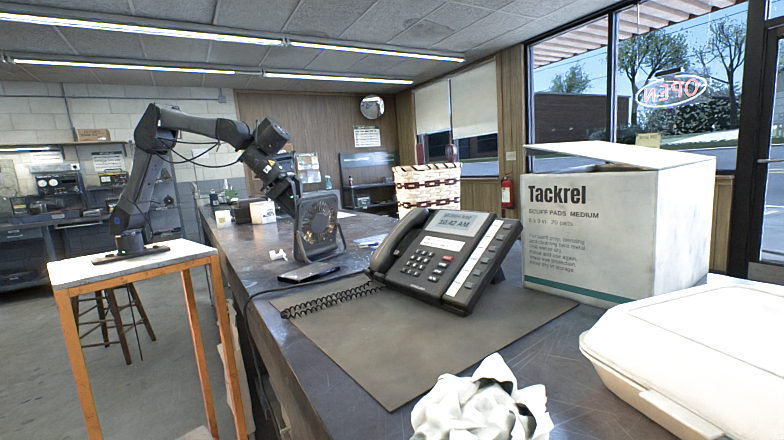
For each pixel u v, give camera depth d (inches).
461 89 216.74
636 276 19.28
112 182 186.89
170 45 142.88
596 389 14.02
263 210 67.65
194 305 52.17
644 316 12.93
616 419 12.40
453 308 21.52
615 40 141.72
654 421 12.17
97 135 181.20
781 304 12.99
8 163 172.66
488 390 11.28
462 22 143.39
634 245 19.12
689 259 22.23
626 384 12.40
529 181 23.56
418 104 256.46
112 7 108.77
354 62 186.36
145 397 81.33
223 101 216.70
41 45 132.58
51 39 128.09
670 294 14.61
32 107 175.68
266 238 52.82
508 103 186.29
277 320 23.07
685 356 10.75
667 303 13.82
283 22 129.71
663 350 11.34
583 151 22.27
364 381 15.58
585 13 144.64
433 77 234.00
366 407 14.06
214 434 55.28
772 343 10.63
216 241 57.26
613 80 144.09
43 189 172.97
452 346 17.89
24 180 176.82
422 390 14.64
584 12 143.42
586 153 21.44
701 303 13.59
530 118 180.27
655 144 135.21
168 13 115.54
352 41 153.97
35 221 162.11
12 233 155.80
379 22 136.81
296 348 19.21
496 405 11.02
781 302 13.15
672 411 10.19
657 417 11.71
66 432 71.73
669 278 20.15
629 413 12.63
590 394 13.76
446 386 12.00
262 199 72.69
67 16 107.60
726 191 116.45
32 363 101.97
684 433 10.88
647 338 11.88
